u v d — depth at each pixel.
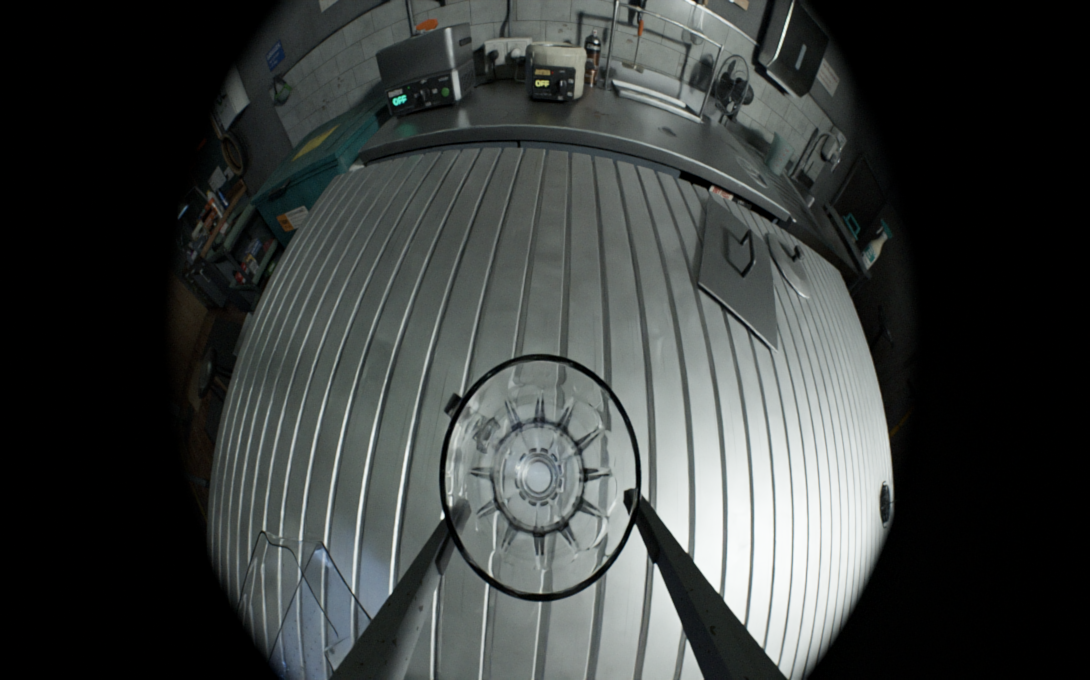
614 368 0.252
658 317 0.281
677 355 0.260
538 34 0.634
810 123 0.488
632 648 0.132
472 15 0.558
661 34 0.548
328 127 0.637
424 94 0.486
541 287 0.293
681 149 0.483
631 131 0.492
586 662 0.129
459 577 0.162
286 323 0.261
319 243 0.339
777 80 0.425
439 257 0.311
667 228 0.357
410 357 0.249
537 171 0.407
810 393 0.235
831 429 0.204
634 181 0.412
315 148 0.524
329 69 0.554
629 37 0.594
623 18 0.538
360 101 0.753
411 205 0.366
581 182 0.396
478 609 0.151
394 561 0.162
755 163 0.585
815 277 0.368
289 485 0.165
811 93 0.379
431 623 0.138
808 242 0.494
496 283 0.293
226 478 0.128
